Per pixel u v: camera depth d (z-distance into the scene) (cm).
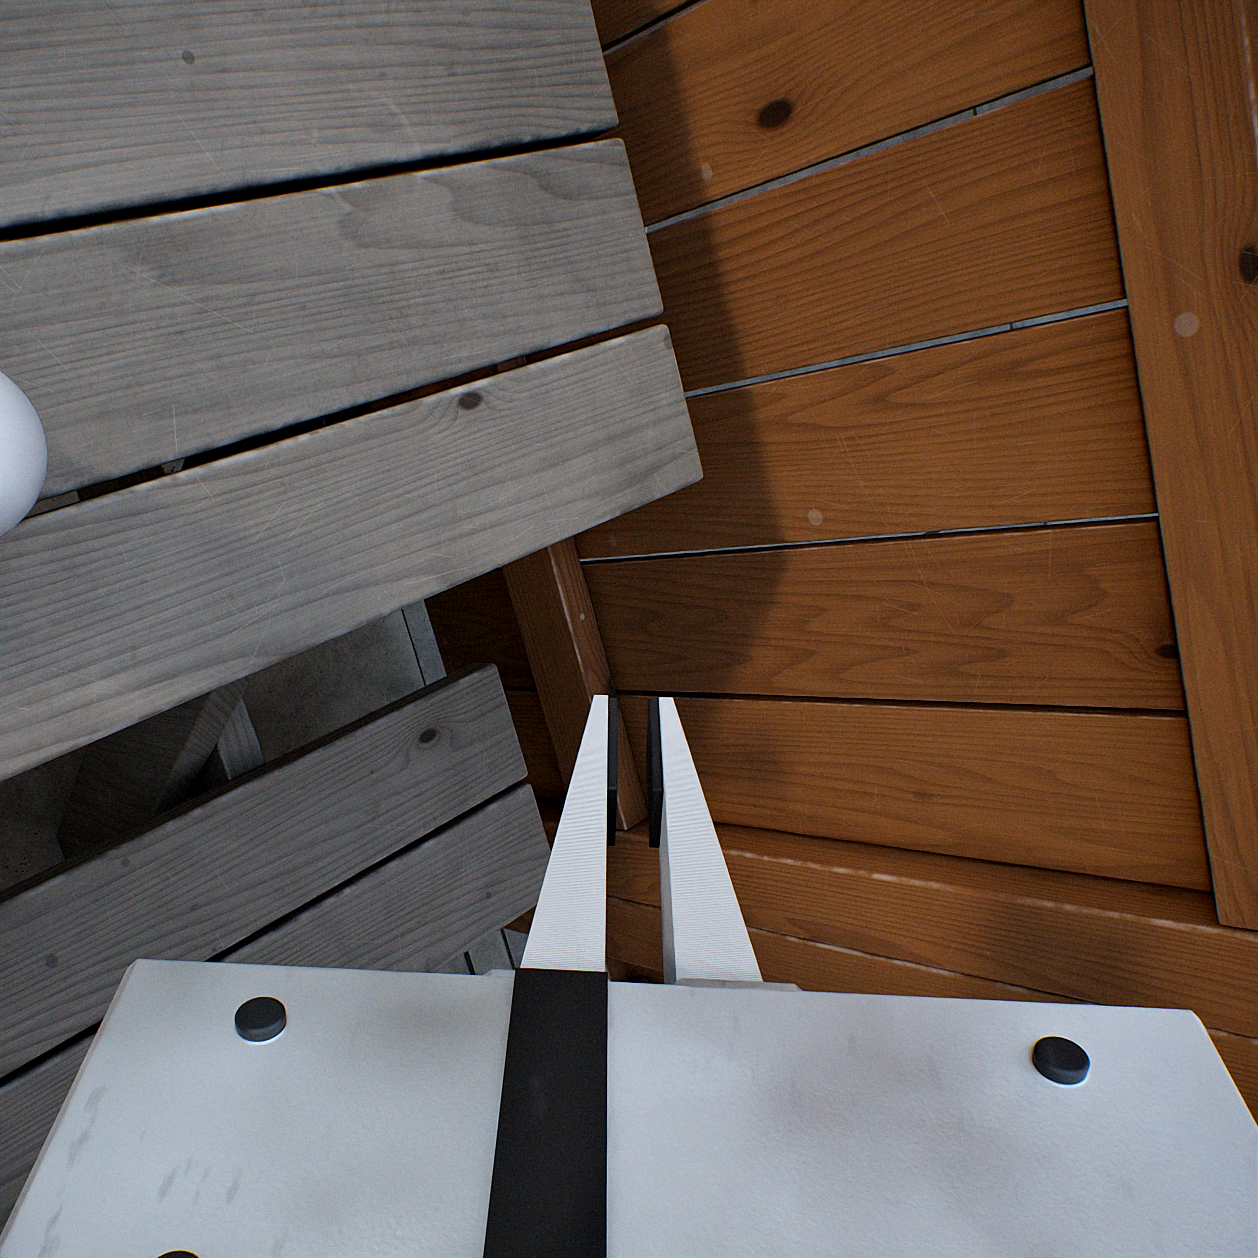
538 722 152.7
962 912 109.7
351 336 72.5
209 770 108.8
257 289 68.7
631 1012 15.2
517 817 121.7
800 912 124.7
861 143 95.1
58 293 61.8
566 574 134.6
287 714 155.0
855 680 114.7
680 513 122.8
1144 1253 12.4
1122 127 78.0
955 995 113.9
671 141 107.5
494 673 119.5
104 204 63.3
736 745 129.2
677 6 102.3
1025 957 106.6
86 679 63.2
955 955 112.1
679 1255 12.4
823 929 123.2
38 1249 12.5
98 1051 14.7
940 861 114.5
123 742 110.6
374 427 73.7
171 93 65.3
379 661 163.4
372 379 73.5
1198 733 88.8
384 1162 13.3
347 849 109.6
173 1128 13.7
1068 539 94.8
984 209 90.2
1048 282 88.8
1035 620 99.3
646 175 110.8
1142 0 74.7
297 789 106.3
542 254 81.5
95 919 95.4
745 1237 12.6
